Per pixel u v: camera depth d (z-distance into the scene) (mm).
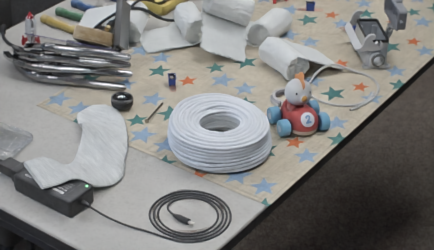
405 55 1934
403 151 3023
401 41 1985
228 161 1550
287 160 1608
